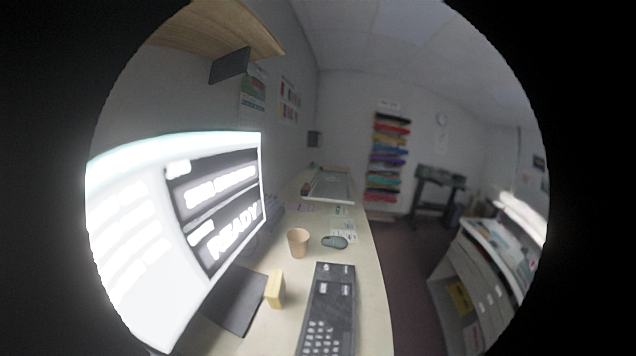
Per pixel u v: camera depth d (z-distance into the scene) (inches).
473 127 58.58
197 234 7.40
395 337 23.85
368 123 80.07
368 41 33.55
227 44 6.85
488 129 50.85
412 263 55.19
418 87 61.80
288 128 43.47
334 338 7.96
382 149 75.00
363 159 89.69
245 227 13.87
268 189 35.92
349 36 32.59
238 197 12.37
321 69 69.48
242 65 9.53
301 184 49.54
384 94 70.14
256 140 14.02
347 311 10.74
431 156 79.08
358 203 37.15
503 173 41.10
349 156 90.49
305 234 19.16
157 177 4.12
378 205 100.25
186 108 9.29
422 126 72.78
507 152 32.60
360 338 8.06
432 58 27.52
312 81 62.83
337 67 65.19
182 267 5.58
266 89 24.96
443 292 31.97
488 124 48.73
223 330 7.02
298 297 12.76
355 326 9.05
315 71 64.95
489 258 17.45
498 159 45.64
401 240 73.11
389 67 52.16
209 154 8.01
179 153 5.43
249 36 6.71
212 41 5.20
